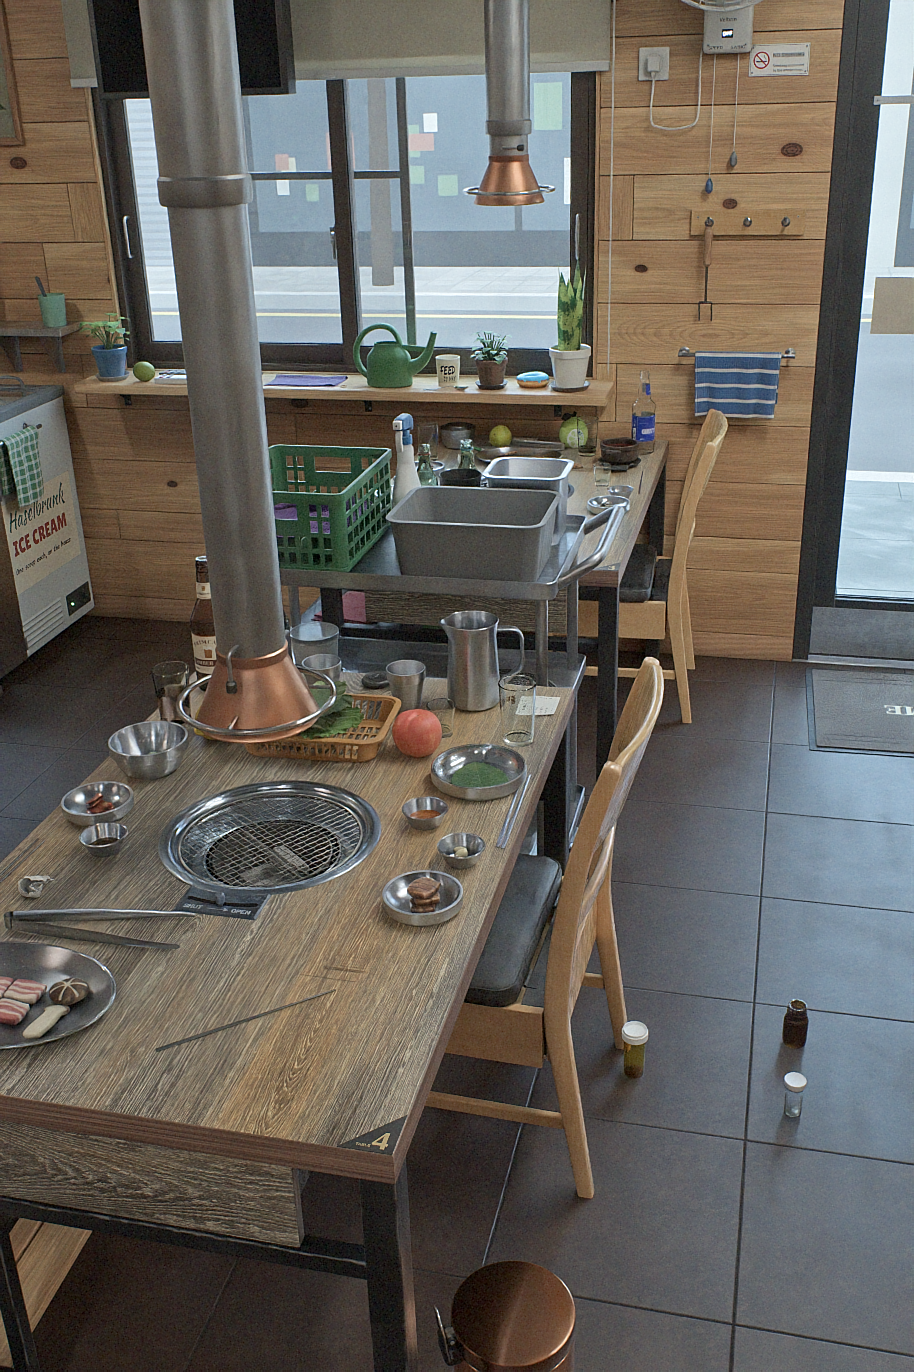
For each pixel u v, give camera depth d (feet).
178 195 5.276
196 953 5.789
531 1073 8.498
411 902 6.011
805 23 11.785
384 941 5.829
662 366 13.297
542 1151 7.881
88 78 13.373
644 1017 8.968
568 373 12.916
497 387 13.183
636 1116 8.121
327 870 6.568
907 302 12.686
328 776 7.225
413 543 8.482
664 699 13.482
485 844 6.366
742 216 12.504
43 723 13.394
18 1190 5.240
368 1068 5.084
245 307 5.537
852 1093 8.248
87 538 15.668
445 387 13.381
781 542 13.744
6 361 14.971
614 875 10.561
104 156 13.824
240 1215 4.999
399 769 7.274
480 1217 7.439
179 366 14.584
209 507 5.856
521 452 13.193
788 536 13.701
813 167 12.243
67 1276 7.152
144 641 15.292
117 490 15.310
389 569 8.868
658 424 13.544
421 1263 7.162
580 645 10.449
